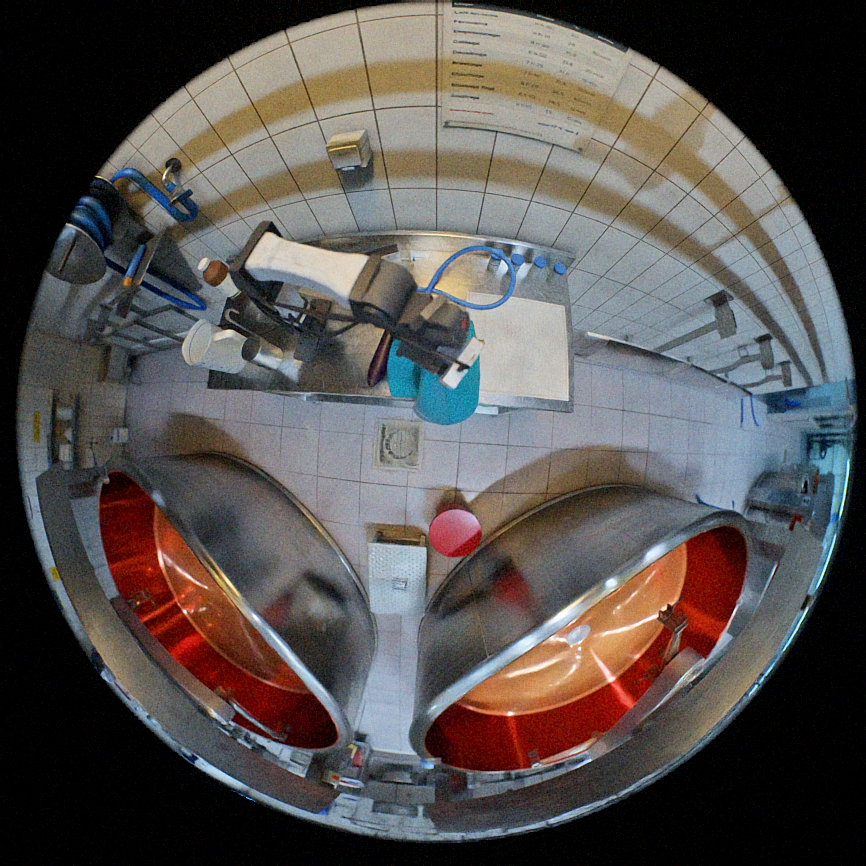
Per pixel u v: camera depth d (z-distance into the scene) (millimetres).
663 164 194
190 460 1152
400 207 552
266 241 255
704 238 324
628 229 460
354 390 701
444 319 318
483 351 701
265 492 1373
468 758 726
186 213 343
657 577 1433
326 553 1404
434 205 543
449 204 535
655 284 650
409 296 340
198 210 360
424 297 332
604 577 679
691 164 138
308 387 701
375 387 701
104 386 1191
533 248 640
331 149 287
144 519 1268
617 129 173
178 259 540
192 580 1433
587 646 1438
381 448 1751
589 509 1232
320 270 275
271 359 649
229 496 1080
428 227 638
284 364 704
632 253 550
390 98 203
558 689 1390
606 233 512
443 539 1290
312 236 649
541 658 1433
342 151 296
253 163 290
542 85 133
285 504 1430
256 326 709
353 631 1170
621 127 162
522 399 701
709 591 1014
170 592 1346
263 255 257
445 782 464
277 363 686
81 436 820
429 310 319
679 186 224
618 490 1393
